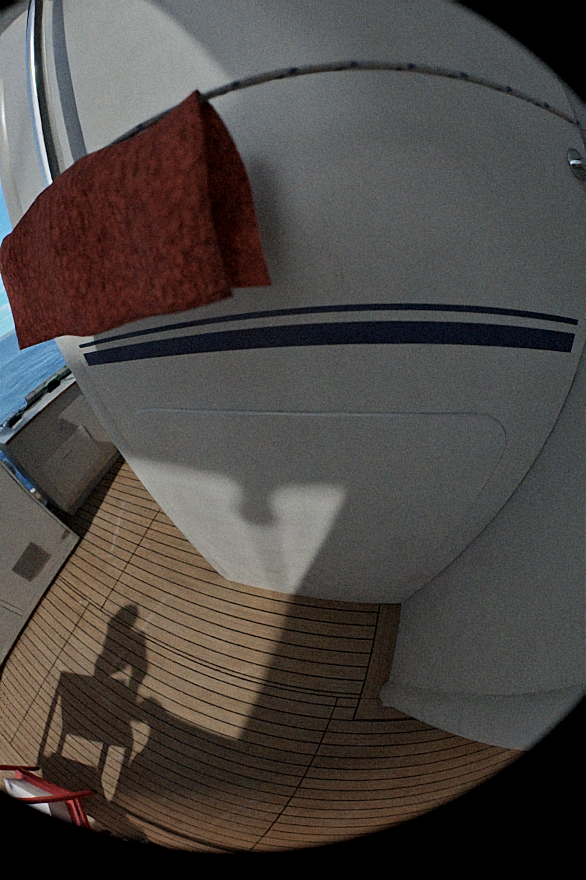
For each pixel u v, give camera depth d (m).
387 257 0.169
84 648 0.686
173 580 0.980
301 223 0.176
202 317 0.261
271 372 0.274
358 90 0.085
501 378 0.178
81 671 0.581
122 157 0.096
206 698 0.514
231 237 0.149
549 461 0.169
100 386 0.393
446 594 0.369
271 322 0.240
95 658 0.649
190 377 0.316
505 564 0.208
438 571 0.438
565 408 0.145
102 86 0.109
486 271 0.136
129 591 0.948
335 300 0.207
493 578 0.225
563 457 0.142
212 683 0.569
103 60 0.082
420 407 0.235
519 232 0.099
